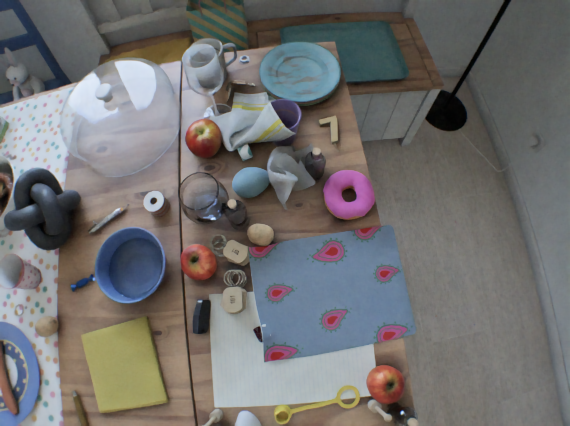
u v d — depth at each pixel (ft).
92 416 1.825
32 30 3.262
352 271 2.156
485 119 5.347
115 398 1.847
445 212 4.890
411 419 1.564
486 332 4.296
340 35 4.077
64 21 3.559
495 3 4.170
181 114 2.547
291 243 2.199
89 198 2.331
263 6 4.059
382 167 5.133
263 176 2.214
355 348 1.998
